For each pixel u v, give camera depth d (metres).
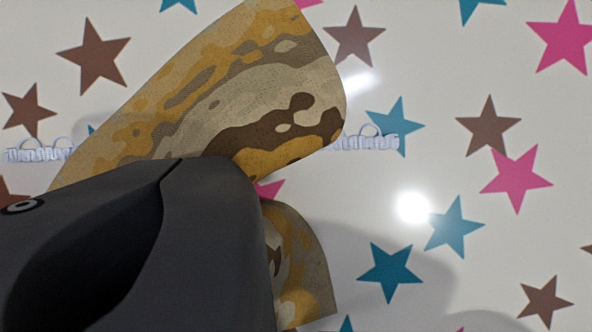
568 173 0.197
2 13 0.196
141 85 0.198
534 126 0.195
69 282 0.078
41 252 0.071
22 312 0.063
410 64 0.194
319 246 0.202
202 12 0.194
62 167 0.200
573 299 0.204
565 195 0.198
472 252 0.202
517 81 0.193
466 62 0.193
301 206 0.202
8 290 0.061
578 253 0.201
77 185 0.100
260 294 0.071
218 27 0.190
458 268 0.203
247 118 0.148
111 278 0.090
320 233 0.203
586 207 0.199
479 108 0.195
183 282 0.060
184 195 0.087
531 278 0.203
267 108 0.151
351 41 0.193
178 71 0.188
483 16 0.191
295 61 0.172
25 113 0.201
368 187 0.200
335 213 0.202
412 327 0.207
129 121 0.192
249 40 0.182
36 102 0.200
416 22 0.192
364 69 0.194
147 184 0.097
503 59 0.192
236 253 0.065
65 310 0.077
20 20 0.196
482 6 0.190
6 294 0.060
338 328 0.208
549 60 0.192
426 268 0.204
